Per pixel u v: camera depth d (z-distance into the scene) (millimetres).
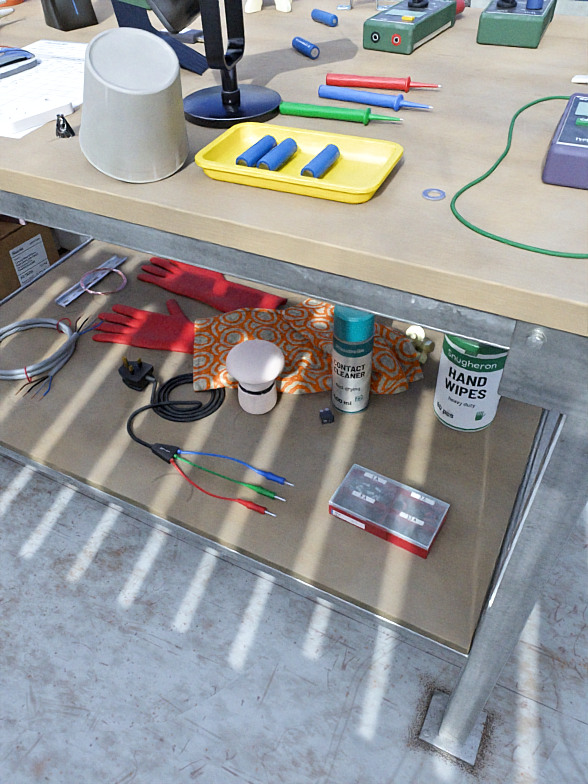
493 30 750
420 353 1102
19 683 1020
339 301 484
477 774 906
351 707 978
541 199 468
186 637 1069
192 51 734
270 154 499
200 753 937
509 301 393
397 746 936
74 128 602
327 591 813
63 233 1705
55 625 1091
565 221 443
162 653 1050
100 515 1259
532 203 464
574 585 1118
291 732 954
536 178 494
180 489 927
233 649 1051
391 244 427
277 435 1000
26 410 1059
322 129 582
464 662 763
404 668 1020
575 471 484
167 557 1184
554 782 896
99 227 560
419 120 591
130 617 1098
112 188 504
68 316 1254
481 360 880
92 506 1276
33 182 532
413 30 724
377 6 904
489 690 779
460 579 806
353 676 1013
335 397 1020
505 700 979
